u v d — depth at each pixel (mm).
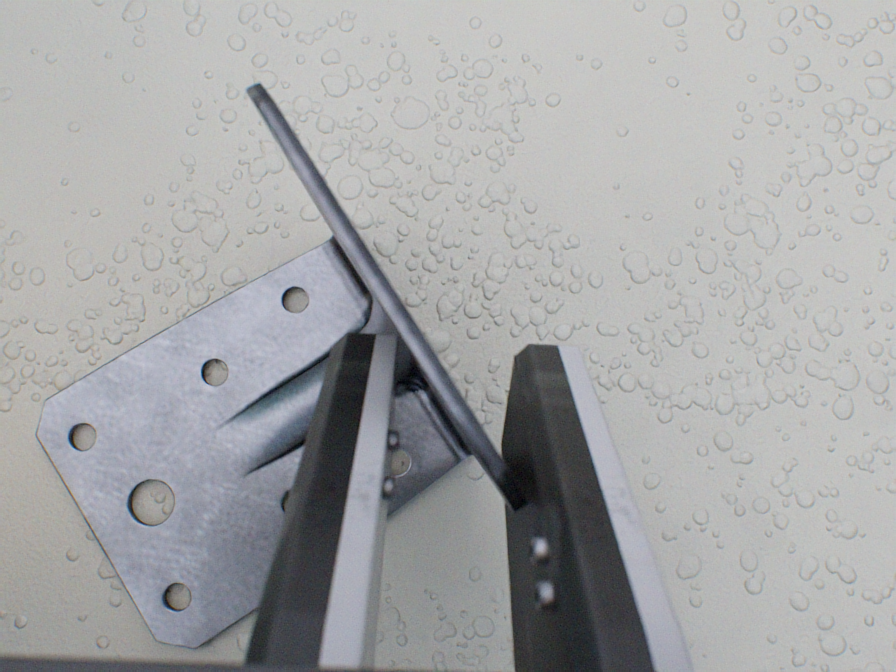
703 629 140
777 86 150
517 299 146
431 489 142
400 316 75
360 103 149
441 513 142
